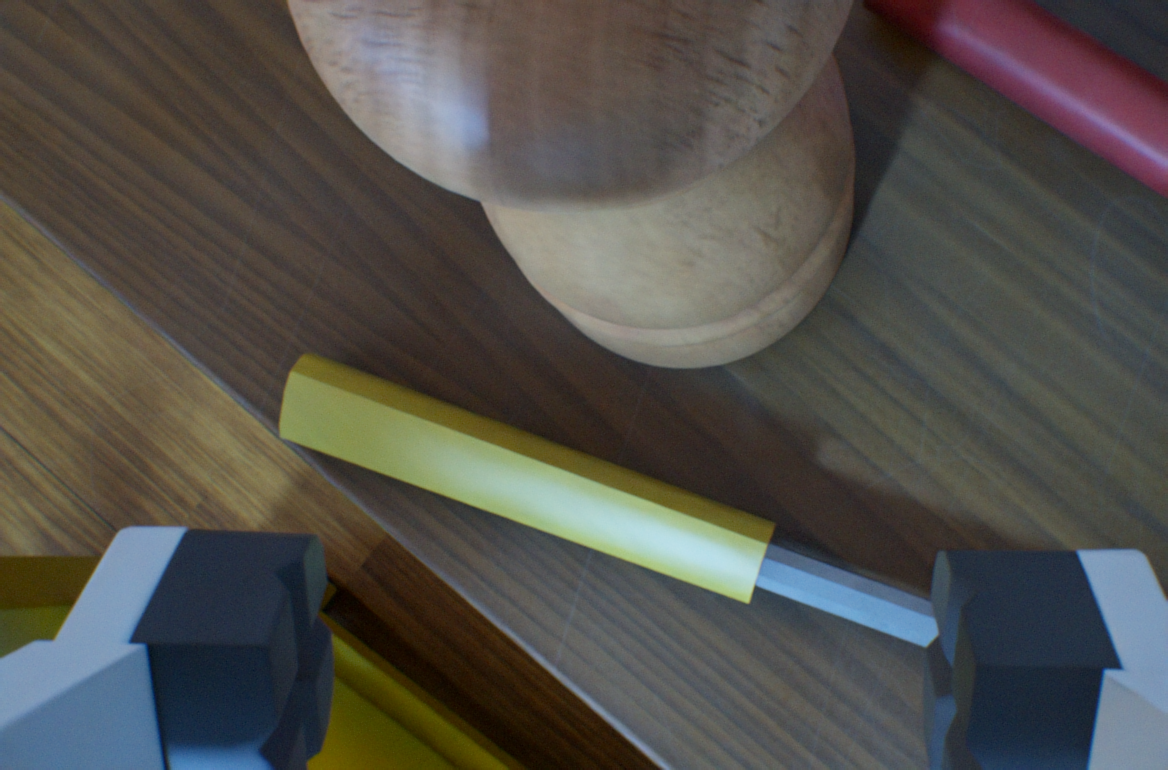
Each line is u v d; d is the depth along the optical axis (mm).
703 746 287
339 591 1170
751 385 293
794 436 291
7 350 1225
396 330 303
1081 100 272
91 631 110
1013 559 119
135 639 110
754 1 150
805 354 292
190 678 111
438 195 305
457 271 303
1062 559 119
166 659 110
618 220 211
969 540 285
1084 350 286
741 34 151
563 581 294
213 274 309
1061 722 109
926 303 290
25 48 320
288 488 1184
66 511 1205
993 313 288
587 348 298
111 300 1218
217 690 111
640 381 296
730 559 278
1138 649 109
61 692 104
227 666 110
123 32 317
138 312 311
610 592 293
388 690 1018
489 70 151
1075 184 289
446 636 1156
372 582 1168
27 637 728
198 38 315
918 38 286
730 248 225
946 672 123
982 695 108
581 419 297
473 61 152
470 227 303
